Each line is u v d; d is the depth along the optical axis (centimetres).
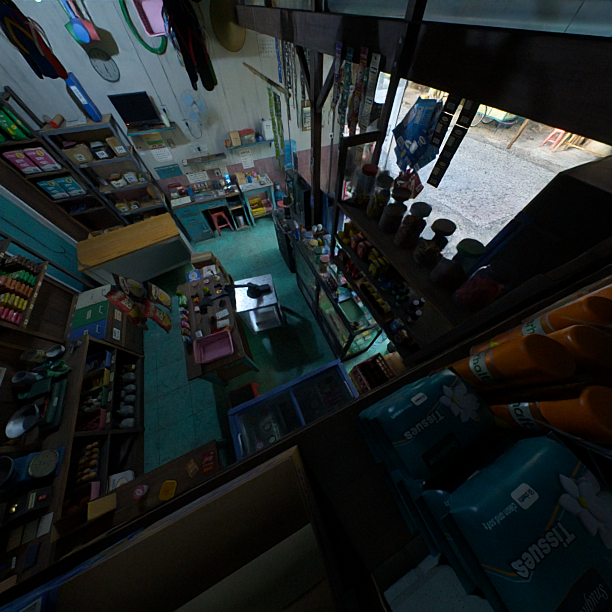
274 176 395.7
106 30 208.5
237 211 393.3
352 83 141.8
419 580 29.1
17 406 163.6
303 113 329.8
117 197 319.2
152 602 20.1
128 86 241.4
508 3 125.5
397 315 109.0
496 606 16.3
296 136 357.1
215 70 259.6
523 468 19.4
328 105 340.7
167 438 217.6
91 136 259.7
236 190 348.7
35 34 99.9
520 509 17.1
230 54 254.5
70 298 244.1
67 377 175.9
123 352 237.9
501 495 18.1
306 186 240.2
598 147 583.7
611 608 14.7
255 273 345.0
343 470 37.1
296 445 38.0
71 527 124.2
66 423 157.0
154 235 263.5
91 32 182.8
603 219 73.1
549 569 15.4
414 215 85.9
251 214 389.3
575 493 17.6
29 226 237.6
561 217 82.3
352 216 115.3
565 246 85.0
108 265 245.8
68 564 31.2
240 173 352.0
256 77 279.8
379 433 27.8
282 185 416.8
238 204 371.1
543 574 15.2
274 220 297.9
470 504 18.4
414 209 84.8
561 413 23.5
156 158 302.2
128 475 188.3
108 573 21.2
